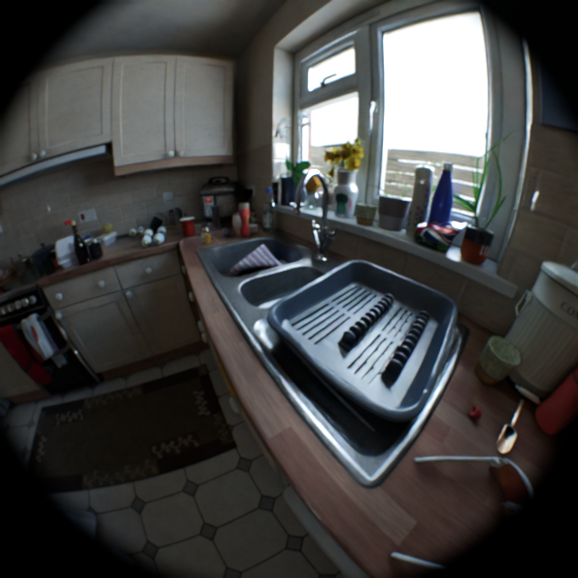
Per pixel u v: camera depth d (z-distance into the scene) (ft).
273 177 3.641
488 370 0.751
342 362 1.051
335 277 1.704
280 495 1.932
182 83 2.598
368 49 1.599
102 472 1.515
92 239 2.730
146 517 1.191
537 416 0.430
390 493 0.436
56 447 1.407
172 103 2.707
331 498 0.456
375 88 1.861
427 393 0.689
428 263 1.642
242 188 4.982
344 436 0.700
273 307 1.309
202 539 1.150
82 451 1.649
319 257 2.473
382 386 0.888
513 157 0.941
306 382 1.000
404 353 0.996
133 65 1.868
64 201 2.663
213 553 0.993
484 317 1.226
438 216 1.590
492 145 1.088
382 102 1.922
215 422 2.997
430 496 0.376
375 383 0.909
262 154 3.707
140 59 1.868
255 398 0.880
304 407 0.833
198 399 3.393
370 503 0.417
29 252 2.337
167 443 2.429
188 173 4.340
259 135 3.654
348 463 0.574
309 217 2.881
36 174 1.779
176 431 2.682
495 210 1.156
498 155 1.076
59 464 1.181
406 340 1.043
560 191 0.515
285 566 0.930
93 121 1.970
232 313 1.487
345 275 1.810
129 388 3.248
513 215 0.966
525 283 0.883
